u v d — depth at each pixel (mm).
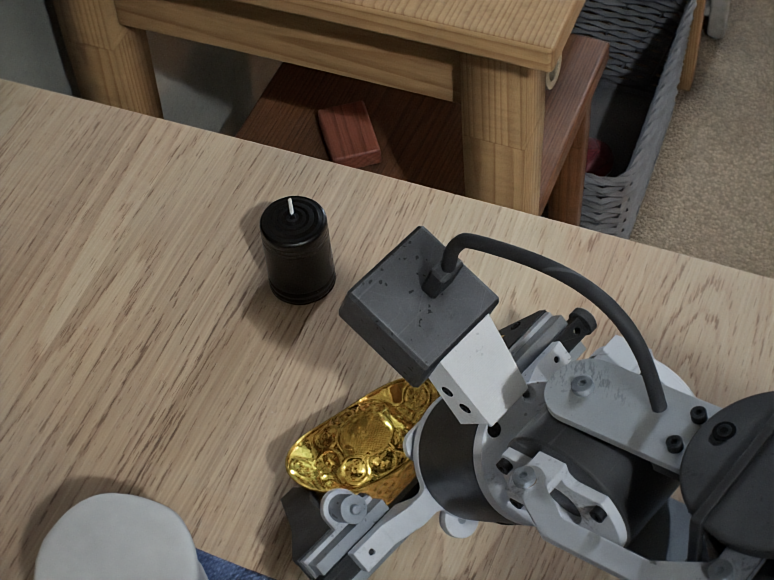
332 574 584
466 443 557
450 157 1259
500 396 549
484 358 545
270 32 1015
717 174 1820
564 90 1303
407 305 536
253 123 1297
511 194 1029
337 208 815
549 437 499
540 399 560
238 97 1526
